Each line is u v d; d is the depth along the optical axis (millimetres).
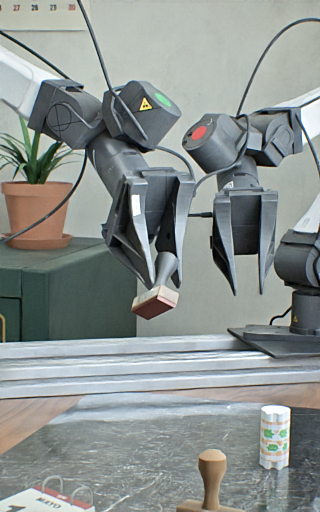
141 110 1292
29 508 962
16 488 1107
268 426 1175
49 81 1333
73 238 2334
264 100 2237
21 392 1457
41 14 2339
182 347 1646
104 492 1100
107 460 1202
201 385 1527
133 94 1305
